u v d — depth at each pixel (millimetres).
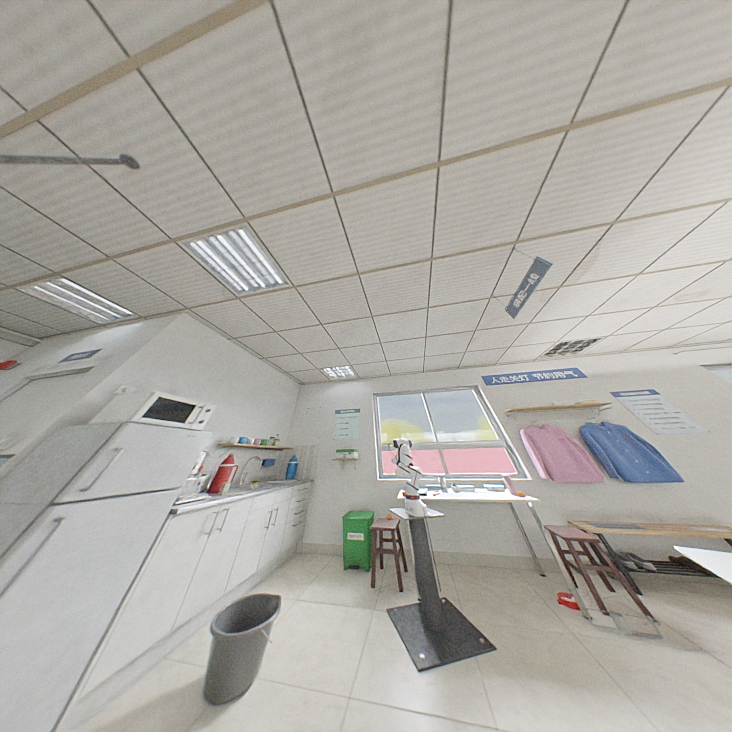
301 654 1012
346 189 1072
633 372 2678
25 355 2048
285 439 3061
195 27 664
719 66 753
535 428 2352
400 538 1852
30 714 636
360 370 3300
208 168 985
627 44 709
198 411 1403
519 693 826
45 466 906
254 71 742
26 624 658
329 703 806
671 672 892
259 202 1121
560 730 713
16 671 629
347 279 1617
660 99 819
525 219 1230
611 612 1139
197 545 1197
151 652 969
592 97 814
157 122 850
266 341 2436
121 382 1398
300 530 2160
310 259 1446
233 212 1163
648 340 2597
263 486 2175
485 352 2810
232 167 985
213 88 775
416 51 713
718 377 2420
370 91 788
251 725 745
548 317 2118
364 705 797
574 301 1900
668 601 1315
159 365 1642
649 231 1311
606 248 1415
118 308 1867
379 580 1607
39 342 2259
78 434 1015
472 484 2203
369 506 2264
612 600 1334
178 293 1714
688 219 1248
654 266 1562
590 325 2267
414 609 1279
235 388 2341
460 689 845
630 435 2103
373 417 3043
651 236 1342
